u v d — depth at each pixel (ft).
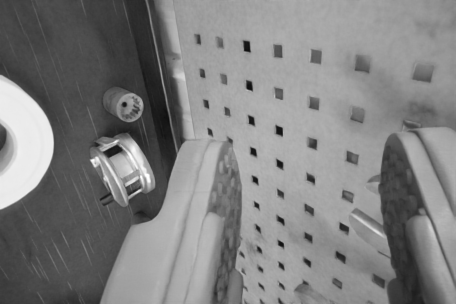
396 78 0.663
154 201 1.897
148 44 1.415
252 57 0.957
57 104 1.371
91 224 1.665
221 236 0.185
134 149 1.403
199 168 0.215
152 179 1.450
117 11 1.414
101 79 1.463
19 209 1.404
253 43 0.932
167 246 0.173
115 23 1.425
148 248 0.175
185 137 1.935
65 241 1.598
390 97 0.688
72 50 1.343
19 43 1.214
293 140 0.963
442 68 0.593
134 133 1.665
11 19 1.176
